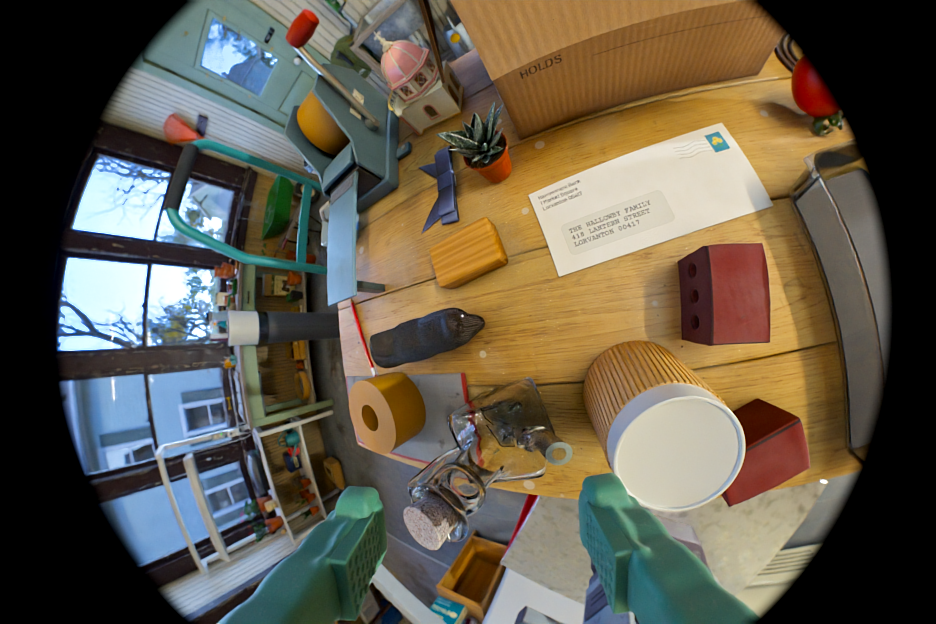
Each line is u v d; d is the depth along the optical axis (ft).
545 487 0.682
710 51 0.279
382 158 0.997
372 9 2.450
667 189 0.508
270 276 6.092
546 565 1.139
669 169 0.498
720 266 0.343
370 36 2.447
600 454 0.598
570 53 0.394
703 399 0.235
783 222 0.327
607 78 0.459
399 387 0.904
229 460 4.228
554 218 0.693
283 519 4.054
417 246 1.001
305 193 1.721
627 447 0.292
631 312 0.581
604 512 0.169
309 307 7.582
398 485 5.008
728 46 0.242
